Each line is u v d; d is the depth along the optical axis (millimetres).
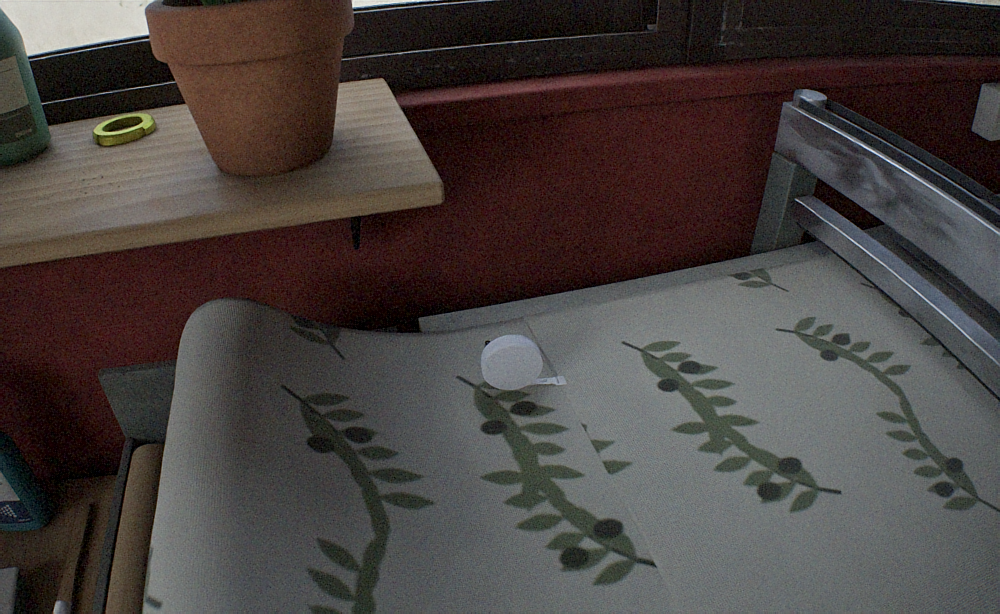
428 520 401
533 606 349
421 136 613
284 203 383
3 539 652
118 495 558
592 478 432
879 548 329
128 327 661
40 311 632
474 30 650
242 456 383
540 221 687
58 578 610
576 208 687
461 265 697
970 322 415
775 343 531
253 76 369
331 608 322
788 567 338
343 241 655
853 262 550
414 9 629
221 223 379
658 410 479
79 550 637
